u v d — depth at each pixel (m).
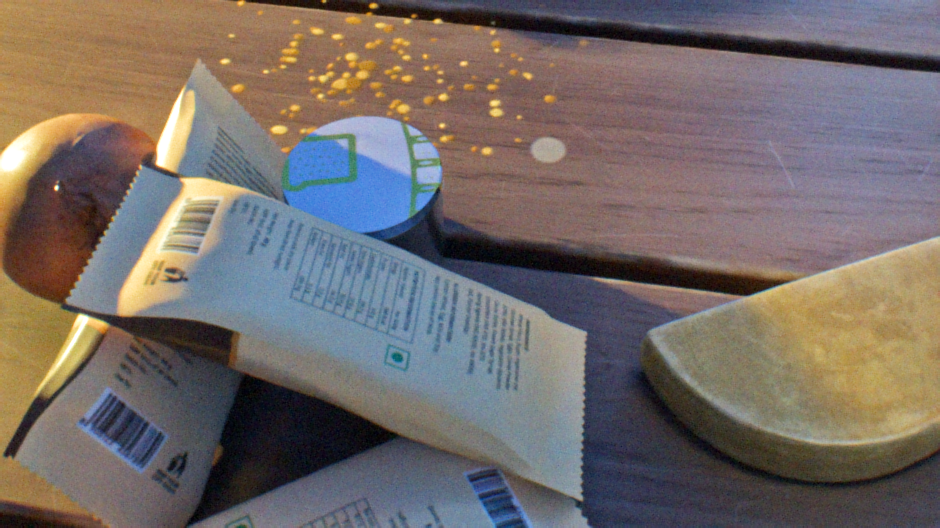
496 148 0.522
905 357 0.402
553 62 0.564
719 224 0.486
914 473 0.400
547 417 0.401
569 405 0.413
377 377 0.371
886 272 0.429
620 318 0.452
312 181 0.444
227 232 0.393
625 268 0.479
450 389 0.378
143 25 0.591
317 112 0.541
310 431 0.418
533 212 0.494
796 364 0.403
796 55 0.577
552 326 0.438
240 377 0.418
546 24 0.593
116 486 0.371
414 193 0.438
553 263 0.486
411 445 0.389
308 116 0.540
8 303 0.463
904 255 0.435
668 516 0.391
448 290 0.412
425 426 0.377
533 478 0.379
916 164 0.509
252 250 0.389
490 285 0.466
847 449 0.382
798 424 0.387
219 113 0.469
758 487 0.398
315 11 0.596
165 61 0.570
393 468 0.382
